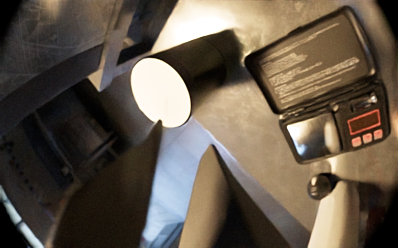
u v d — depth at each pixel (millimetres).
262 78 230
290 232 1831
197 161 1924
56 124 2032
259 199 1765
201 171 108
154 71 185
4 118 167
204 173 104
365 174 203
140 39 448
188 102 187
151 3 373
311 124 212
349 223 162
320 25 157
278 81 220
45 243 1628
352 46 146
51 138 1906
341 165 224
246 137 294
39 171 2170
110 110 2334
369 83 147
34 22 129
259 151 295
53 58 204
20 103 190
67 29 189
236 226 65
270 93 234
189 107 190
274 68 214
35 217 1756
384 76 134
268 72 221
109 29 264
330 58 169
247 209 70
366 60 142
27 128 2053
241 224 64
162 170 2431
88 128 2291
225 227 70
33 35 142
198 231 83
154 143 78
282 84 219
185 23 242
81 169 2080
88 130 2239
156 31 411
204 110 309
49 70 213
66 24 181
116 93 2049
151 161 66
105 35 276
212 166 100
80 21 199
